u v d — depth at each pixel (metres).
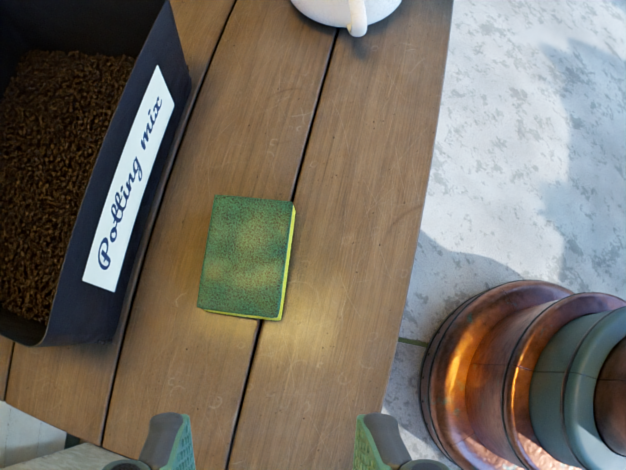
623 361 0.599
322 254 0.456
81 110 0.454
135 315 0.441
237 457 0.413
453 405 1.052
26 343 0.297
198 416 0.421
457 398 1.053
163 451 0.132
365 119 0.487
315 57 0.503
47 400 0.420
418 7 0.521
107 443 0.413
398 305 0.446
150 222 0.462
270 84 0.495
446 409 1.054
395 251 0.457
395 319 0.443
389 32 0.512
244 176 0.472
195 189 0.469
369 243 0.459
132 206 0.411
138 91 0.358
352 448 0.416
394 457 0.135
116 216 0.379
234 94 0.493
